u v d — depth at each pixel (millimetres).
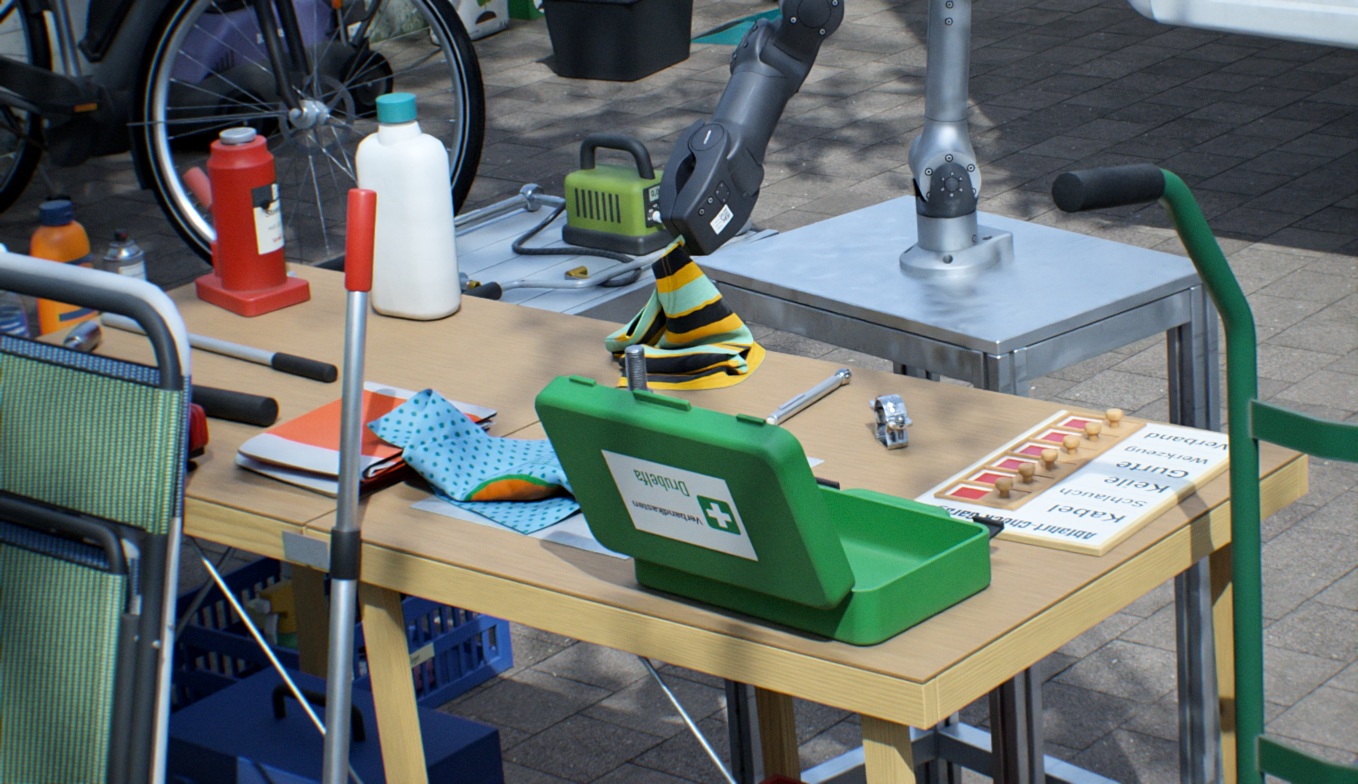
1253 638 2745
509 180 7155
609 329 3508
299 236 6362
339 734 2955
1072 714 4315
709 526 2631
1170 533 2845
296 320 3611
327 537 2981
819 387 3238
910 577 2660
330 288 3722
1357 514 4935
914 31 8318
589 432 2655
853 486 3002
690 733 4332
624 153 7313
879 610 2636
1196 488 2934
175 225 6402
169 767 3679
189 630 4349
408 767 3037
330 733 2955
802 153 7213
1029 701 3410
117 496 3094
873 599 2631
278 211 3654
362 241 2898
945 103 3480
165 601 3090
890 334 3402
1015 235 3636
